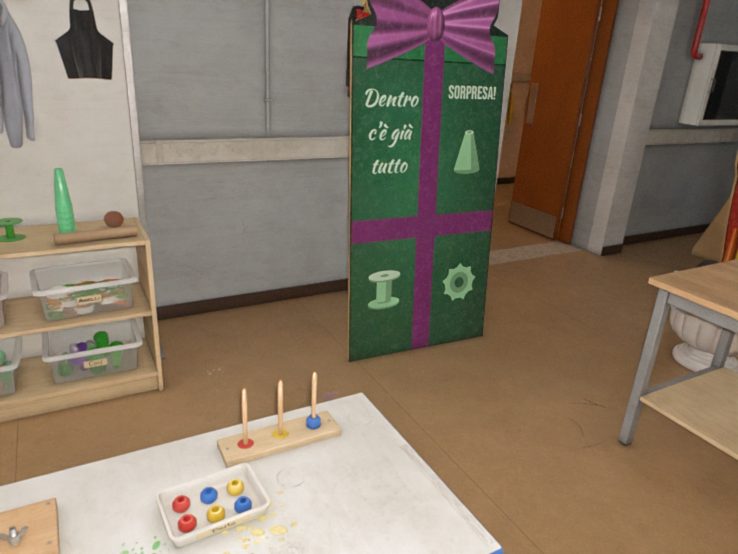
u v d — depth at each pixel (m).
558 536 1.907
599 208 4.656
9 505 1.187
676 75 4.588
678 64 4.553
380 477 1.327
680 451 2.367
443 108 2.723
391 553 1.128
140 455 1.351
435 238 2.911
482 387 2.738
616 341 3.273
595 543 1.888
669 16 4.116
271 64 3.009
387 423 1.520
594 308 3.695
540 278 4.146
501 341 3.193
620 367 2.995
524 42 6.566
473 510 1.995
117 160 2.496
